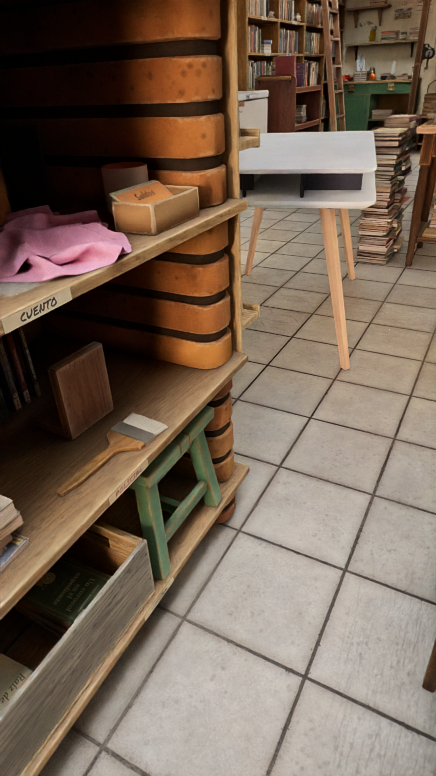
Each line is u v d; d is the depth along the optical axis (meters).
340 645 1.043
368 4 6.842
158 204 0.755
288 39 5.666
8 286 0.602
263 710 0.943
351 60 7.250
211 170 0.883
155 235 0.767
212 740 0.904
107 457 0.836
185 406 0.970
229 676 0.999
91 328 1.183
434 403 1.772
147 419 0.924
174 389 1.025
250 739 0.903
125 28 0.800
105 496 0.769
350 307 2.519
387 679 0.981
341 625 1.080
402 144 2.803
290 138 2.357
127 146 0.903
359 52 7.157
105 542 0.991
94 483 0.795
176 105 0.831
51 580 0.957
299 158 1.801
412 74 6.883
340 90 6.315
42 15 0.857
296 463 1.533
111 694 0.979
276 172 1.634
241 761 0.874
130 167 0.899
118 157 0.932
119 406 0.980
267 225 3.949
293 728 0.915
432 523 1.309
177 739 0.908
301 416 1.741
